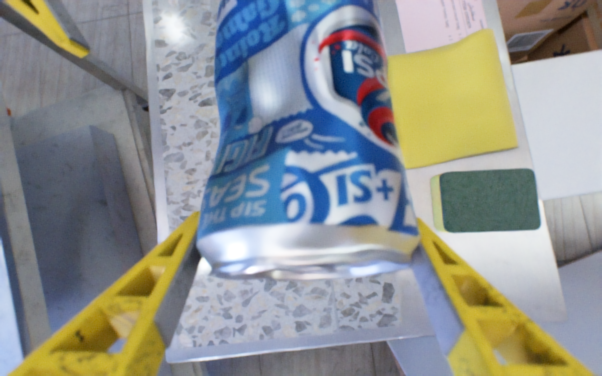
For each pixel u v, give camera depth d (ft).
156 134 1.182
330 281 1.064
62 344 0.204
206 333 1.073
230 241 0.225
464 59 1.056
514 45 2.399
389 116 0.278
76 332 0.212
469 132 1.039
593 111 1.968
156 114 1.192
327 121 0.249
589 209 3.316
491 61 1.026
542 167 1.950
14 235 1.475
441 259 0.280
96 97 3.084
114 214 2.643
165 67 1.201
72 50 0.335
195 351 1.079
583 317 2.153
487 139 1.026
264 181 0.242
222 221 0.237
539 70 2.022
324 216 0.208
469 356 0.214
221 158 0.311
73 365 0.189
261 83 0.311
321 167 0.228
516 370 0.193
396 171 0.253
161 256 0.275
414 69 1.114
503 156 1.081
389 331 1.041
